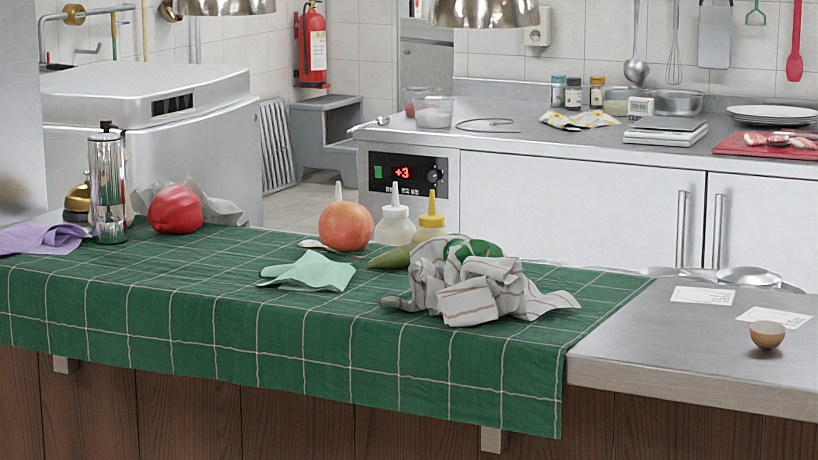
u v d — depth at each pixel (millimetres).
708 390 1652
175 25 6629
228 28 7019
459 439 2051
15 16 2341
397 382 1824
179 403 2266
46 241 2222
